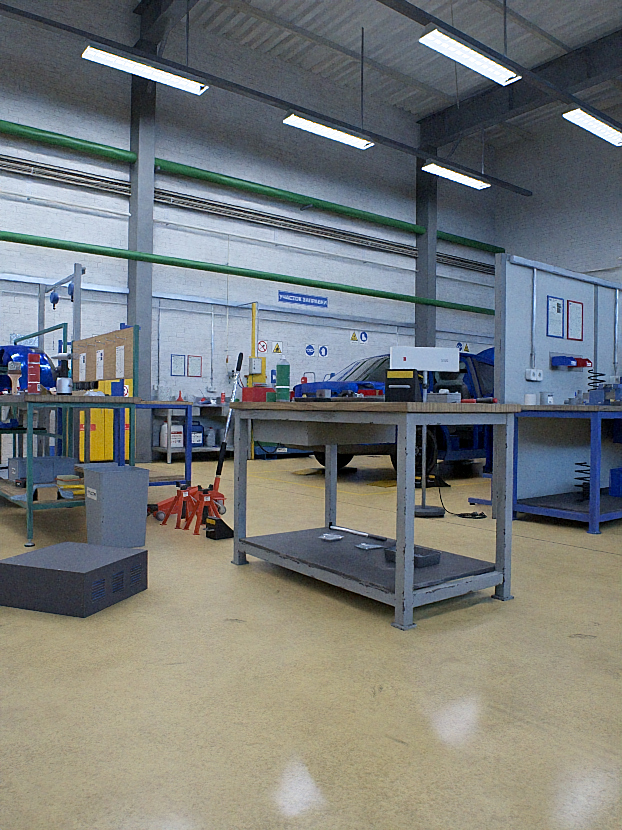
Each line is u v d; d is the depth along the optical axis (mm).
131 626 2379
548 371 5174
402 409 2369
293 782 1392
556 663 2068
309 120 9188
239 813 1279
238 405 3303
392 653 2152
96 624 2392
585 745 1551
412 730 1629
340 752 1520
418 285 12957
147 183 9157
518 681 1930
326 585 2977
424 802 1323
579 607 2663
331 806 1307
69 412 5100
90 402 3925
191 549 3687
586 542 3984
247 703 1771
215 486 4999
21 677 1905
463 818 1269
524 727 1644
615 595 2836
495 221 14598
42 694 1796
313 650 2172
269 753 1512
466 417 2593
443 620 2495
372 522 4635
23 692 1805
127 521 3677
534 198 13781
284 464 9227
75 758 1469
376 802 1322
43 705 1729
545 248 13574
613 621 2483
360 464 9370
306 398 2971
